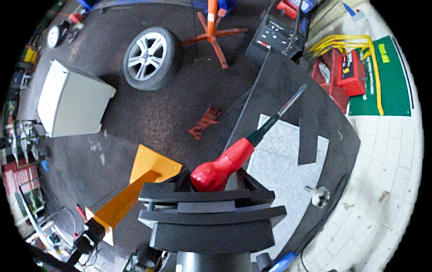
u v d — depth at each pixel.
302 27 0.474
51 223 1.107
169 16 0.967
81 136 1.096
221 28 1.029
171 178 0.118
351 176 0.334
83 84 0.600
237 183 0.132
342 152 0.305
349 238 0.201
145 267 1.096
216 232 0.066
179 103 1.126
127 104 1.095
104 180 1.185
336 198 0.333
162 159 1.172
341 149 0.303
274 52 0.256
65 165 1.123
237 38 1.054
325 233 0.331
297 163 0.290
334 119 0.288
